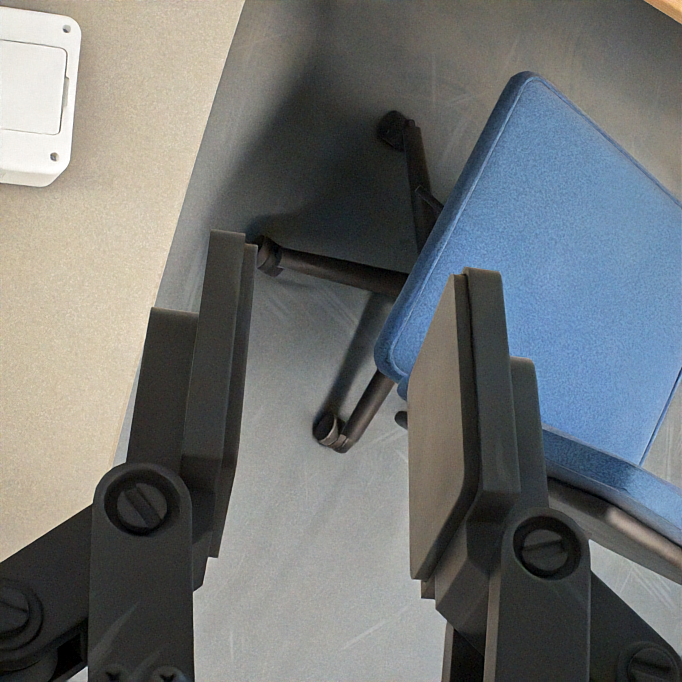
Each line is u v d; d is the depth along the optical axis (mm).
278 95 1692
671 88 2092
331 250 1758
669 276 1498
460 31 1843
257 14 1663
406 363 1305
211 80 638
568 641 128
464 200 1331
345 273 1662
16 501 601
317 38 1715
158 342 151
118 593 121
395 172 1802
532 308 1370
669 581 2199
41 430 606
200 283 1656
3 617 119
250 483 1722
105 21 603
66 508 616
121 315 624
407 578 1878
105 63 606
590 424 1433
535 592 131
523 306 1363
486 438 142
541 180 1362
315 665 1804
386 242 1805
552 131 1372
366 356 1803
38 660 122
